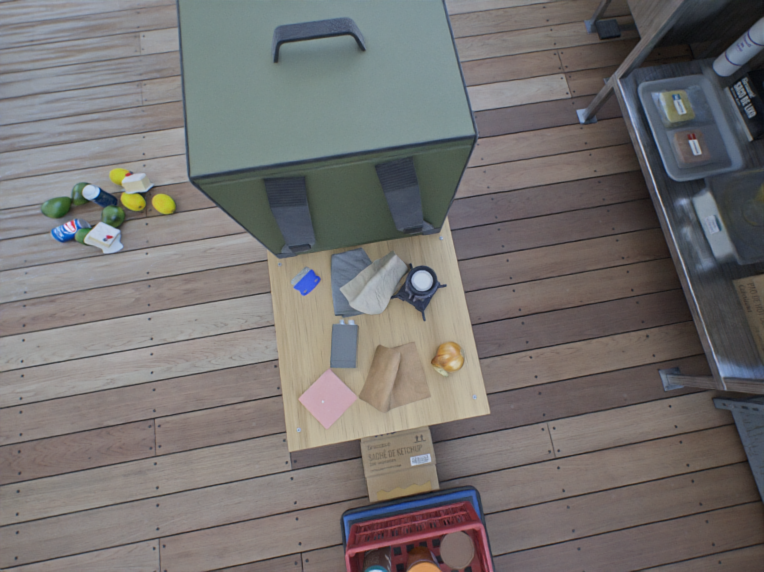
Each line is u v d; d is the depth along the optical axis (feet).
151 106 5.295
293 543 4.153
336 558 4.129
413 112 1.728
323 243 2.804
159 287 4.741
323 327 2.878
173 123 5.243
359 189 2.025
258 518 4.212
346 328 2.720
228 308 4.700
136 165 5.097
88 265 4.787
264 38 1.801
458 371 2.824
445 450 4.386
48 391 4.453
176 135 5.203
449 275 2.983
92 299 4.695
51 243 4.842
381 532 3.460
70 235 4.717
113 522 4.168
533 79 5.496
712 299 3.987
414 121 1.718
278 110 1.719
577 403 4.525
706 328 3.919
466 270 4.859
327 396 2.734
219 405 4.455
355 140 1.692
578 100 5.434
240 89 1.739
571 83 5.492
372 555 3.330
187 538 4.146
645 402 4.557
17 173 5.042
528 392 4.543
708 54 5.040
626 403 4.534
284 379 2.790
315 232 2.548
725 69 4.499
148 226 4.914
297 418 2.733
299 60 1.778
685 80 4.494
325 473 4.312
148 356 4.559
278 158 1.667
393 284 2.892
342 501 4.272
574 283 4.845
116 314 4.660
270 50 1.787
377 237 2.890
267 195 1.798
